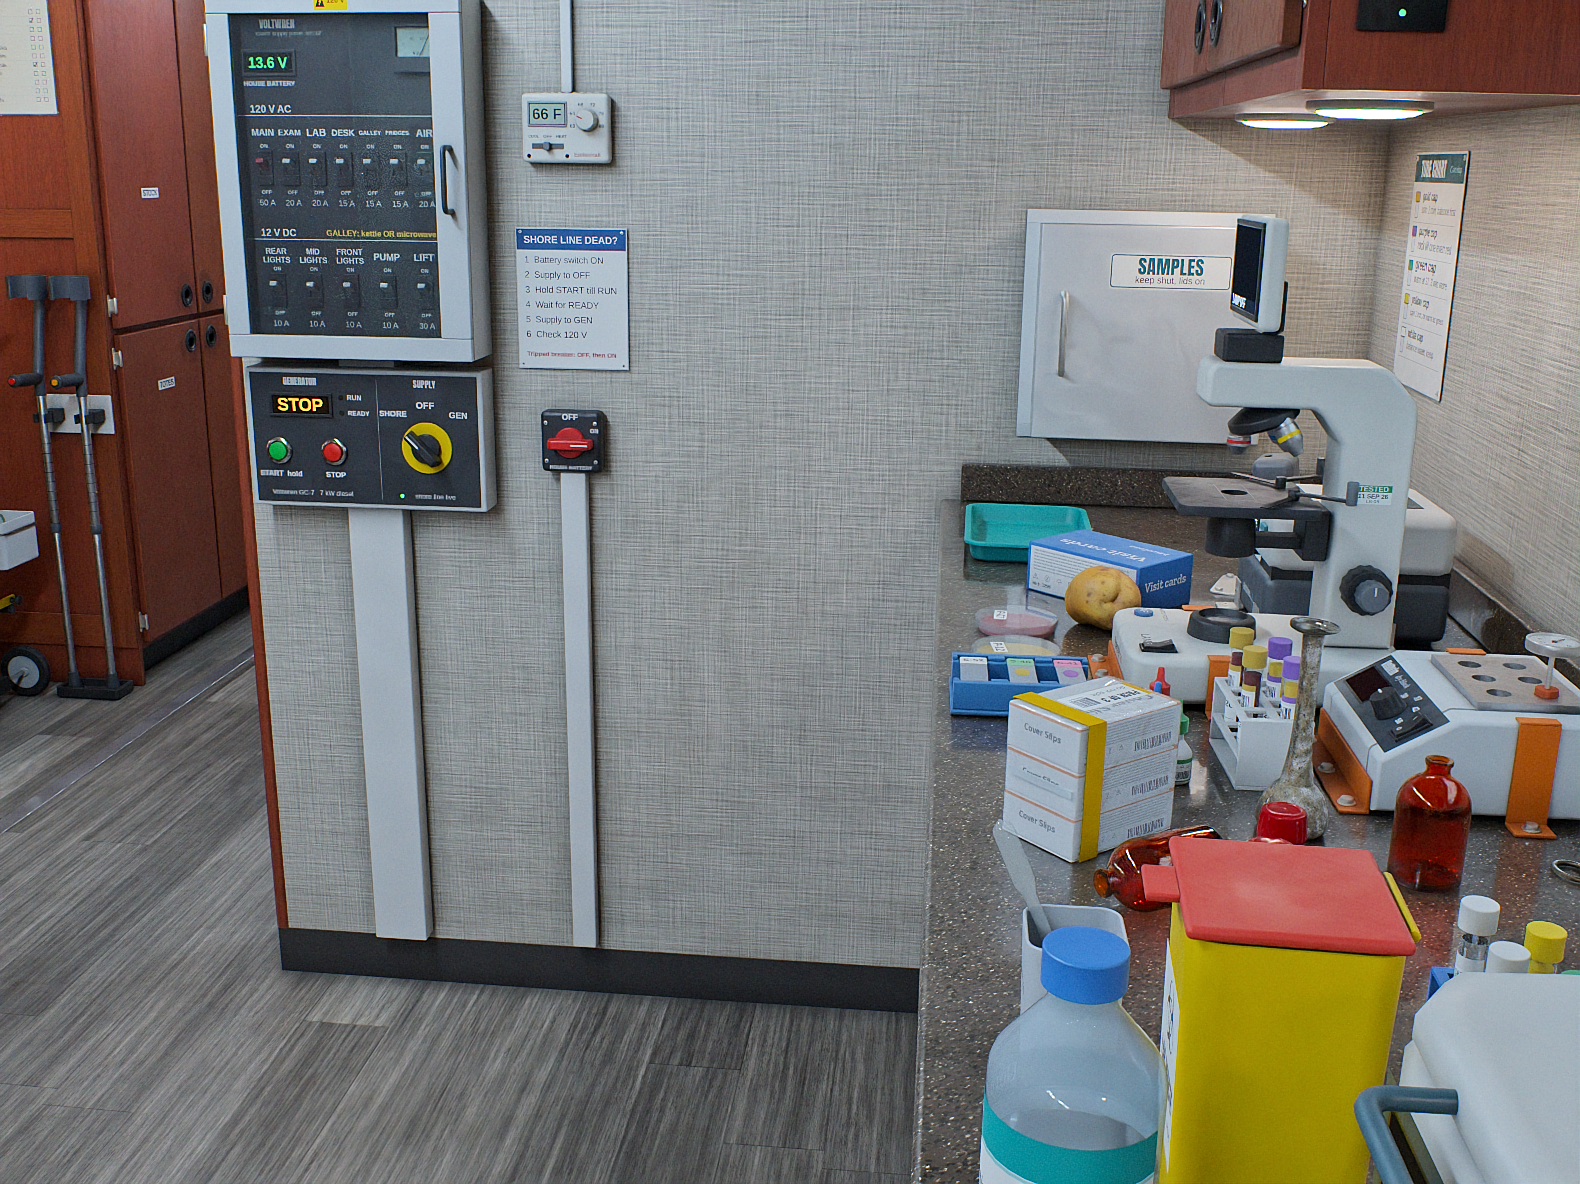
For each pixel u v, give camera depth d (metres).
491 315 2.406
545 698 2.568
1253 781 1.287
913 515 2.422
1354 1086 0.673
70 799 3.474
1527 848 1.184
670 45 2.271
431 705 2.593
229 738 3.857
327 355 2.338
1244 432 1.466
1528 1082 0.517
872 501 2.423
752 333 2.372
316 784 2.654
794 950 2.645
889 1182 2.206
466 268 2.281
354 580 2.502
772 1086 2.435
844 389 2.380
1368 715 1.301
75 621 4.187
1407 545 1.651
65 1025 2.566
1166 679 1.467
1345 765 1.309
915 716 2.510
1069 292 2.198
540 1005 2.659
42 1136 2.271
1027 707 1.165
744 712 2.538
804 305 2.353
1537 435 1.607
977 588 1.897
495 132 2.330
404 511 2.473
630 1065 2.486
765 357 2.380
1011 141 2.258
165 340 4.229
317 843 2.685
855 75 2.256
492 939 2.700
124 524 4.098
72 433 4.050
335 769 2.643
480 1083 2.430
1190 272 2.174
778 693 2.524
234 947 2.835
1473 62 1.344
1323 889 0.698
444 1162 2.234
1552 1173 0.471
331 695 2.607
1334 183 2.227
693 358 2.391
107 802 3.461
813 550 2.454
